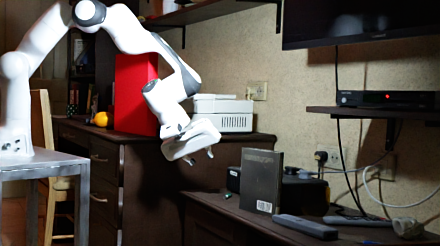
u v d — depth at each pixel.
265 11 1.897
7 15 3.788
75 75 3.716
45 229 2.242
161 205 1.785
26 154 1.735
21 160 1.655
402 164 1.305
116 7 1.627
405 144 1.296
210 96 1.782
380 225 1.243
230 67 2.151
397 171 1.321
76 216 1.722
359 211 1.418
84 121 2.382
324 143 1.595
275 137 1.812
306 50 1.674
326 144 1.586
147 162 1.759
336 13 1.274
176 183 1.786
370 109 1.138
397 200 1.321
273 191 1.341
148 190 1.771
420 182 1.252
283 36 1.489
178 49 2.654
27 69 1.700
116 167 1.774
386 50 1.352
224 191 1.708
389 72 1.344
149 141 1.741
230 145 1.806
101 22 1.613
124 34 1.611
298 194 1.427
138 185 1.762
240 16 2.068
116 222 1.775
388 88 1.348
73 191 2.258
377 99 1.127
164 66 2.836
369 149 1.415
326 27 1.310
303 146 1.695
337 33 1.272
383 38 1.131
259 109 1.946
